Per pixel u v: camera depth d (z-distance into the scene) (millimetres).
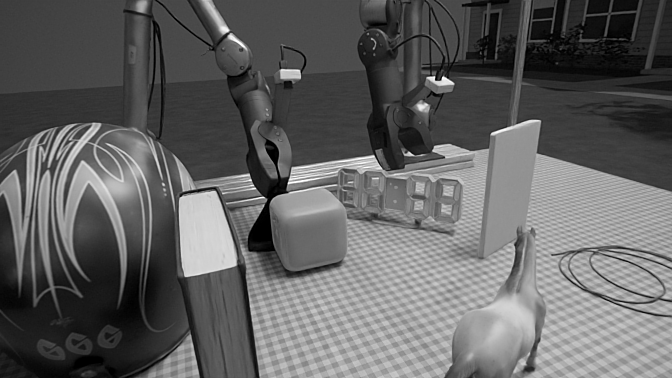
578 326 488
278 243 634
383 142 775
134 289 381
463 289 569
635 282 569
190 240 269
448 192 927
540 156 1173
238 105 778
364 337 484
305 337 488
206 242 265
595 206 823
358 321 512
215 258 245
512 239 696
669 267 598
